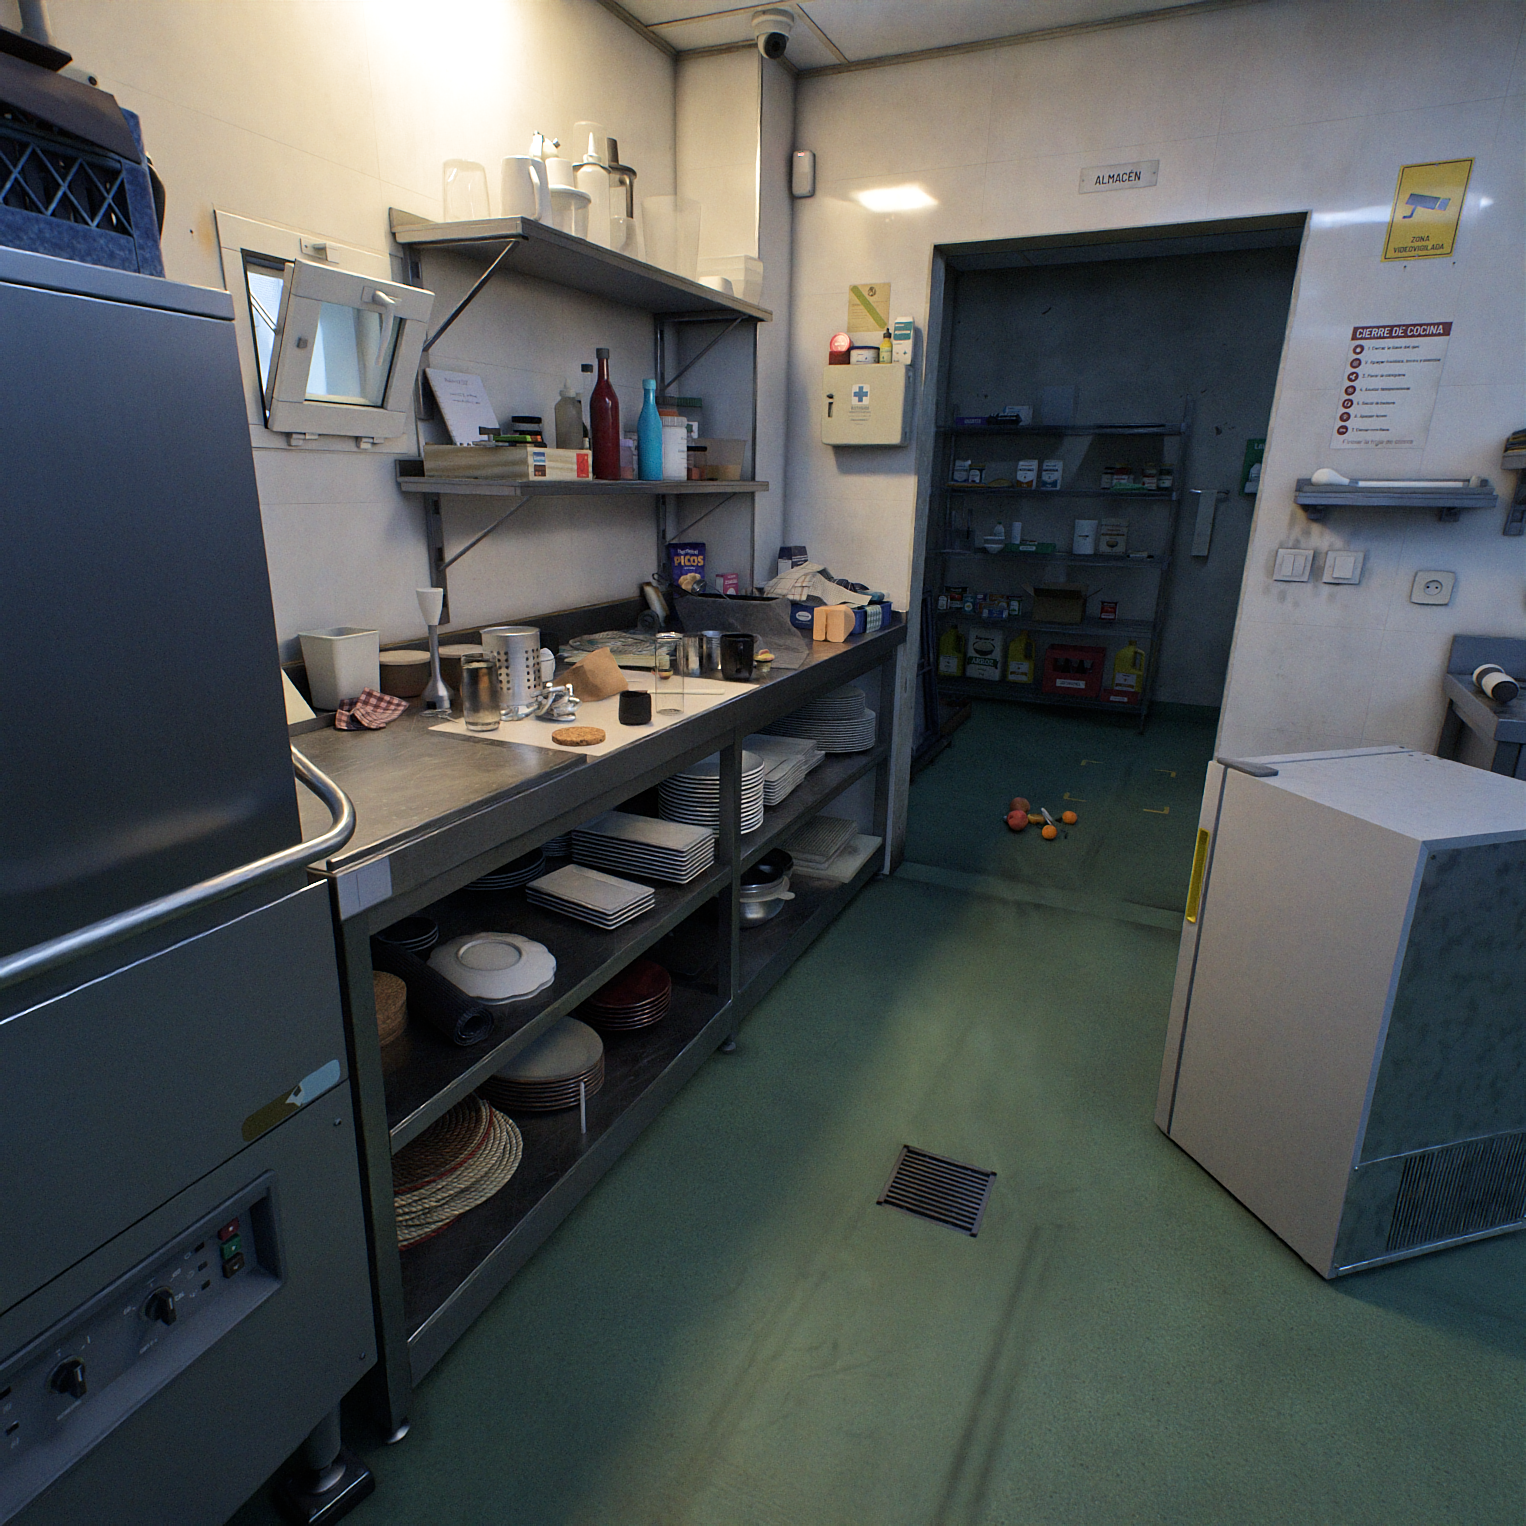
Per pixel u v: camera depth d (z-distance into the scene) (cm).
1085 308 556.2
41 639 85.0
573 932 192.9
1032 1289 175.5
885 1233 187.2
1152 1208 195.5
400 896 130.4
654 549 312.9
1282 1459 147.6
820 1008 264.1
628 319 282.9
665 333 301.7
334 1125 122.2
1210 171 261.5
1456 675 261.8
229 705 101.7
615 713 195.7
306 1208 120.1
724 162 288.9
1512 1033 174.2
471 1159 176.7
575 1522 136.3
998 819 412.4
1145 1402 155.4
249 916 106.5
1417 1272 182.6
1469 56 236.1
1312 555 272.6
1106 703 557.2
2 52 81.4
